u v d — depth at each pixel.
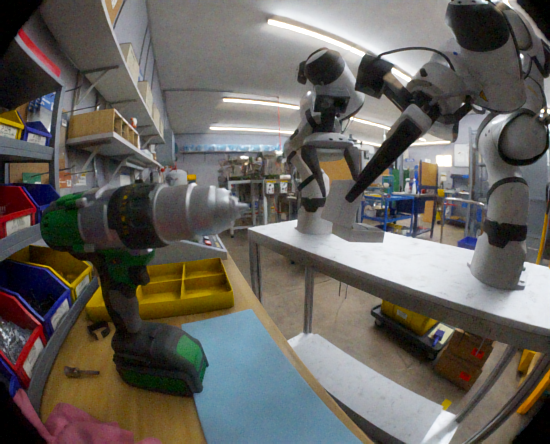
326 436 0.124
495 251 0.301
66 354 0.163
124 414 0.119
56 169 0.287
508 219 0.272
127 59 0.652
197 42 2.014
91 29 0.308
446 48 0.190
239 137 7.919
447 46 0.189
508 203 0.269
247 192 5.347
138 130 1.679
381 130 7.001
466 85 0.189
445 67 0.190
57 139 0.276
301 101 0.509
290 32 1.981
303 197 0.797
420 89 0.222
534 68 0.128
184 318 0.313
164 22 1.460
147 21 1.320
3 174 0.191
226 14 1.559
